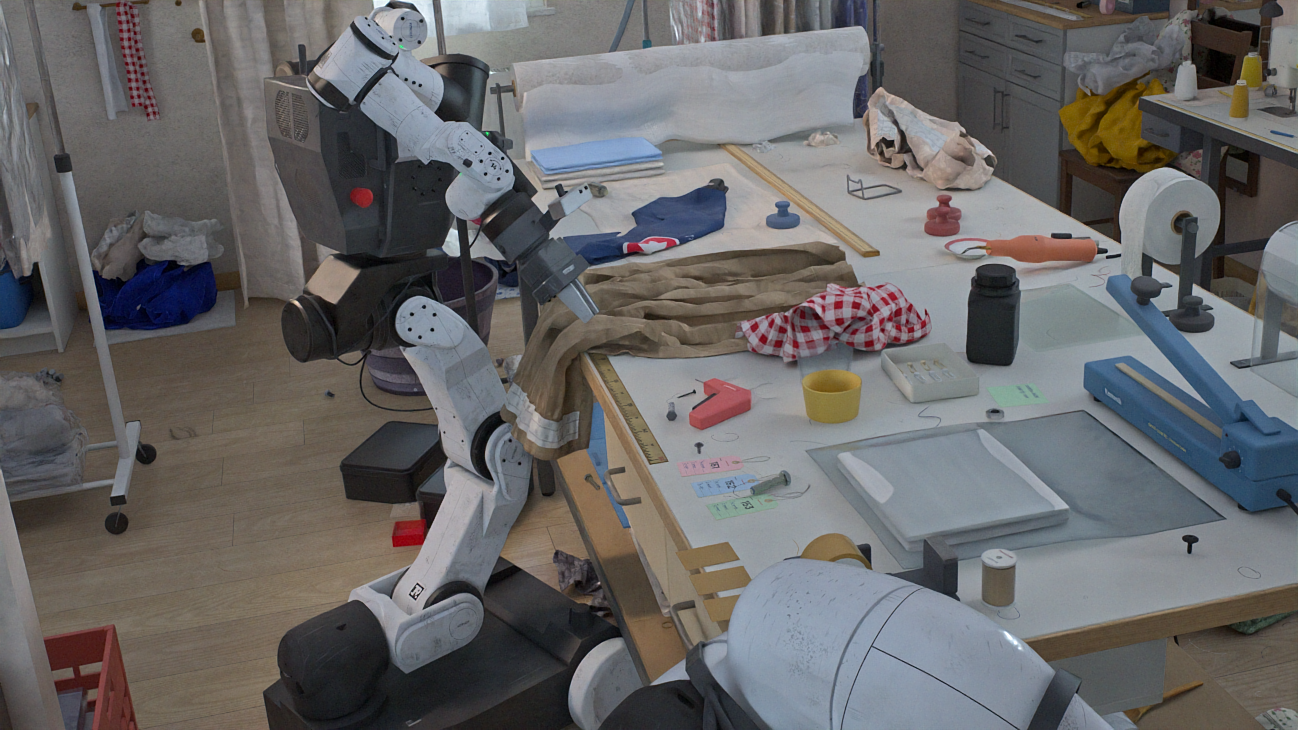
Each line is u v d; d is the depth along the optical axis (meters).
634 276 2.692
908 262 2.822
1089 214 5.568
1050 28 5.369
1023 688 0.792
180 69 5.468
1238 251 4.565
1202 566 1.739
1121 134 4.884
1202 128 4.286
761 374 2.355
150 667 3.318
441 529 2.933
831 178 3.407
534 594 3.141
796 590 0.862
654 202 3.287
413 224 2.580
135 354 5.175
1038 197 5.663
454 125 2.166
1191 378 1.959
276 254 5.475
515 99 3.596
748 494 1.976
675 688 0.891
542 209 3.309
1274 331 2.268
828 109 3.733
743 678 0.877
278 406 4.667
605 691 2.931
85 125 5.450
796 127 3.733
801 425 2.168
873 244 2.937
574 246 3.030
